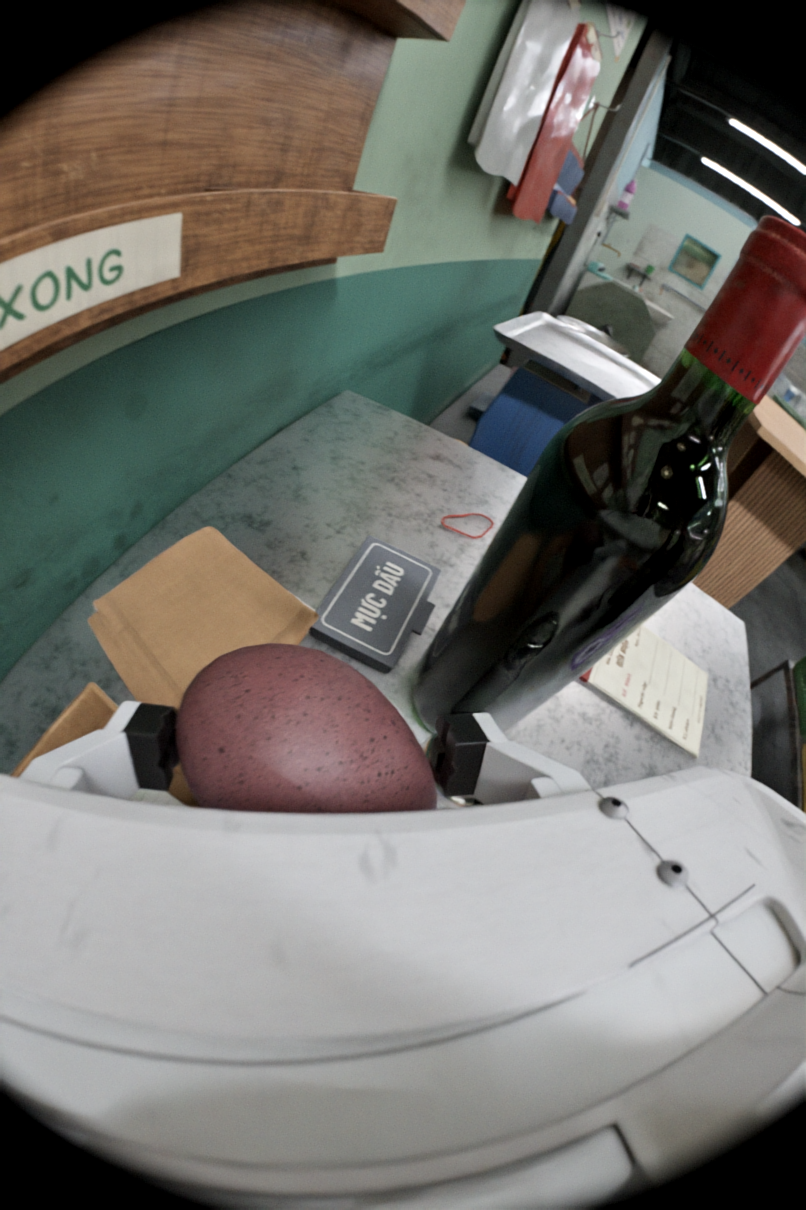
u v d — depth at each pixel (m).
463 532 0.382
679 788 0.073
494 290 0.800
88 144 0.073
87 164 0.082
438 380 0.842
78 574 0.257
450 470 0.436
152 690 0.231
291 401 0.410
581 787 0.086
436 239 0.442
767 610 1.961
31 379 0.147
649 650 0.359
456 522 0.392
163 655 0.244
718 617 0.430
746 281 0.069
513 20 0.146
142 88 0.065
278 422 0.412
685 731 0.317
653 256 2.743
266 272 0.245
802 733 1.106
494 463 0.466
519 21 0.133
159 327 0.209
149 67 0.056
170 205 0.114
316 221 0.198
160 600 0.264
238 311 0.261
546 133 0.364
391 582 0.314
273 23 0.067
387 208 0.243
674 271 2.739
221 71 0.084
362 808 0.089
